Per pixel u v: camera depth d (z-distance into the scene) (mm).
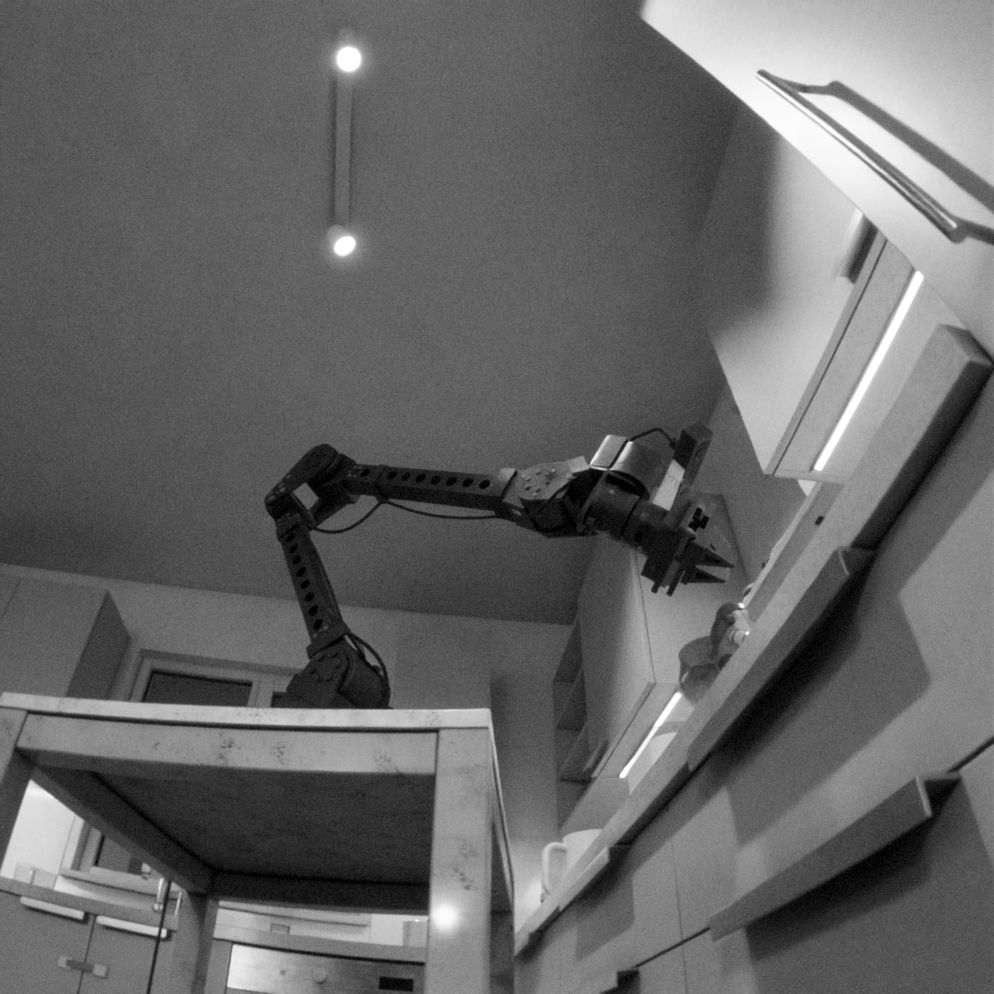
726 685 605
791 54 569
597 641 2226
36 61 1476
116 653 2741
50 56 1472
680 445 806
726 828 596
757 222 1253
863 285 910
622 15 1461
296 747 488
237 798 618
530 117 1661
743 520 2023
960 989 276
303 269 1983
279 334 2145
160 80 1559
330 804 613
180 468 2566
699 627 1813
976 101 326
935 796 336
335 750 485
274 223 1876
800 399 1063
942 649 353
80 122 1619
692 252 1919
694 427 794
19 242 1869
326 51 1534
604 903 925
